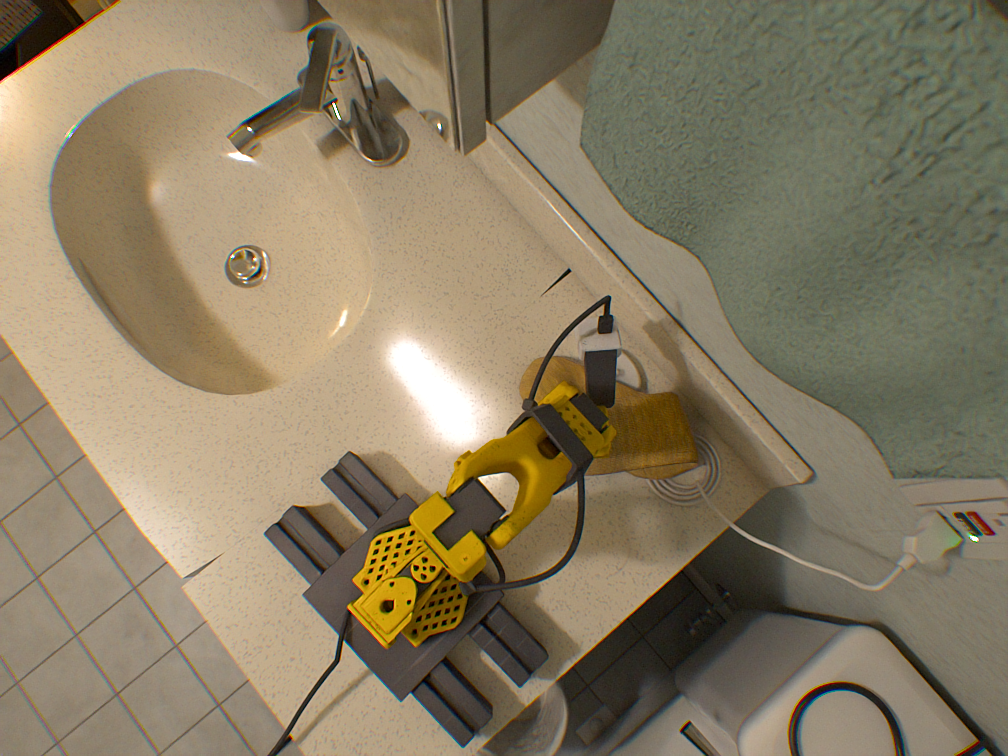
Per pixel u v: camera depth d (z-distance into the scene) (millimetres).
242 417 782
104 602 1555
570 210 730
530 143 715
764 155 304
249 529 759
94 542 1580
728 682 918
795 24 241
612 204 656
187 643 1539
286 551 715
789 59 255
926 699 756
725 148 321
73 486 1603
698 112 315
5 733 1504
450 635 694
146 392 787
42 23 1455
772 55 260
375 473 770
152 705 1515
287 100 755
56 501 1597
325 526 760
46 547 1578
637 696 1518
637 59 325
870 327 319
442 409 783
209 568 751
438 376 790
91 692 1520
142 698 1518
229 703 1516
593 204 690
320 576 705
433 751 717
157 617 1549
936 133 225
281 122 755
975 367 281
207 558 753
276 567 752
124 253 940
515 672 693
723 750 1111
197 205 973
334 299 945
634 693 1519
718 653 1040
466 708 687
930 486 522
